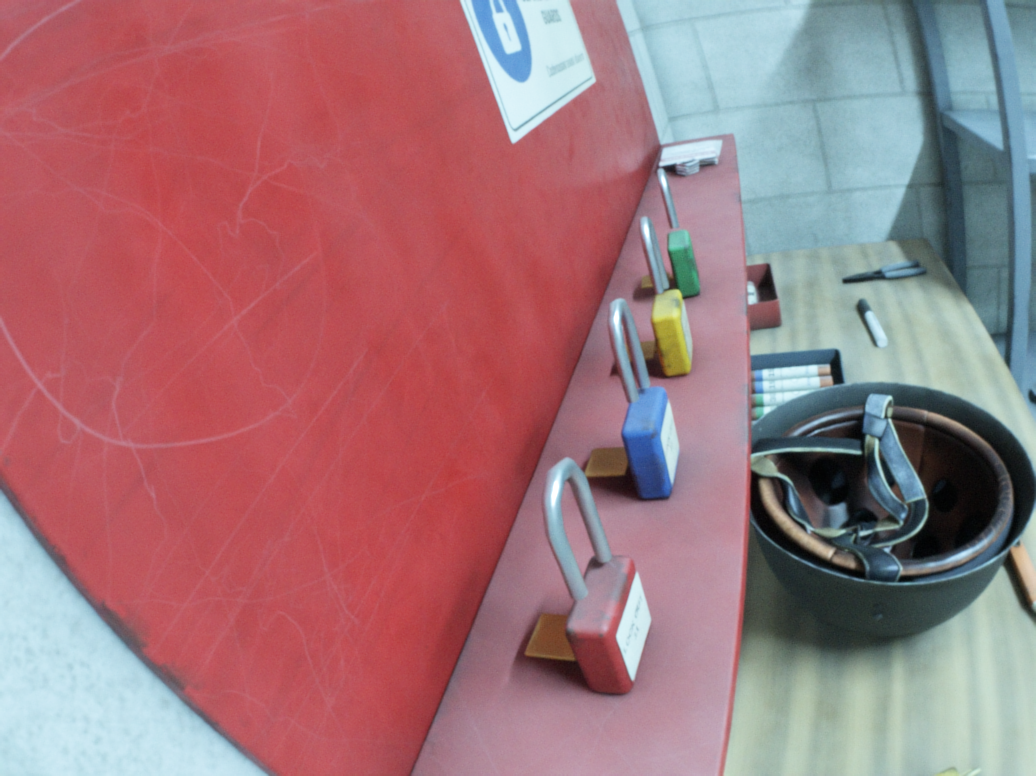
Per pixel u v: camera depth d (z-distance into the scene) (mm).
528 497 352
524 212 394
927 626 438
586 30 614
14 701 104
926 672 469
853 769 427
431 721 250
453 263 305
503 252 360
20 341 111
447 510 281
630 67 821
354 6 235
